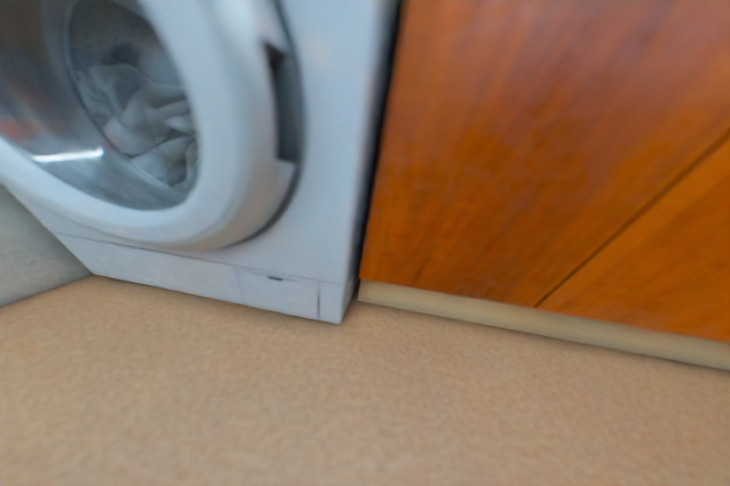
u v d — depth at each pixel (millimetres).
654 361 392
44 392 250
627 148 181
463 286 314
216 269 346
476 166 212
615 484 224
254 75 139
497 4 147
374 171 302
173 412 245
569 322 392
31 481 187
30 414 230
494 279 295
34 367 275
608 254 242
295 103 170
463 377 323
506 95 175
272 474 206
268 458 216
